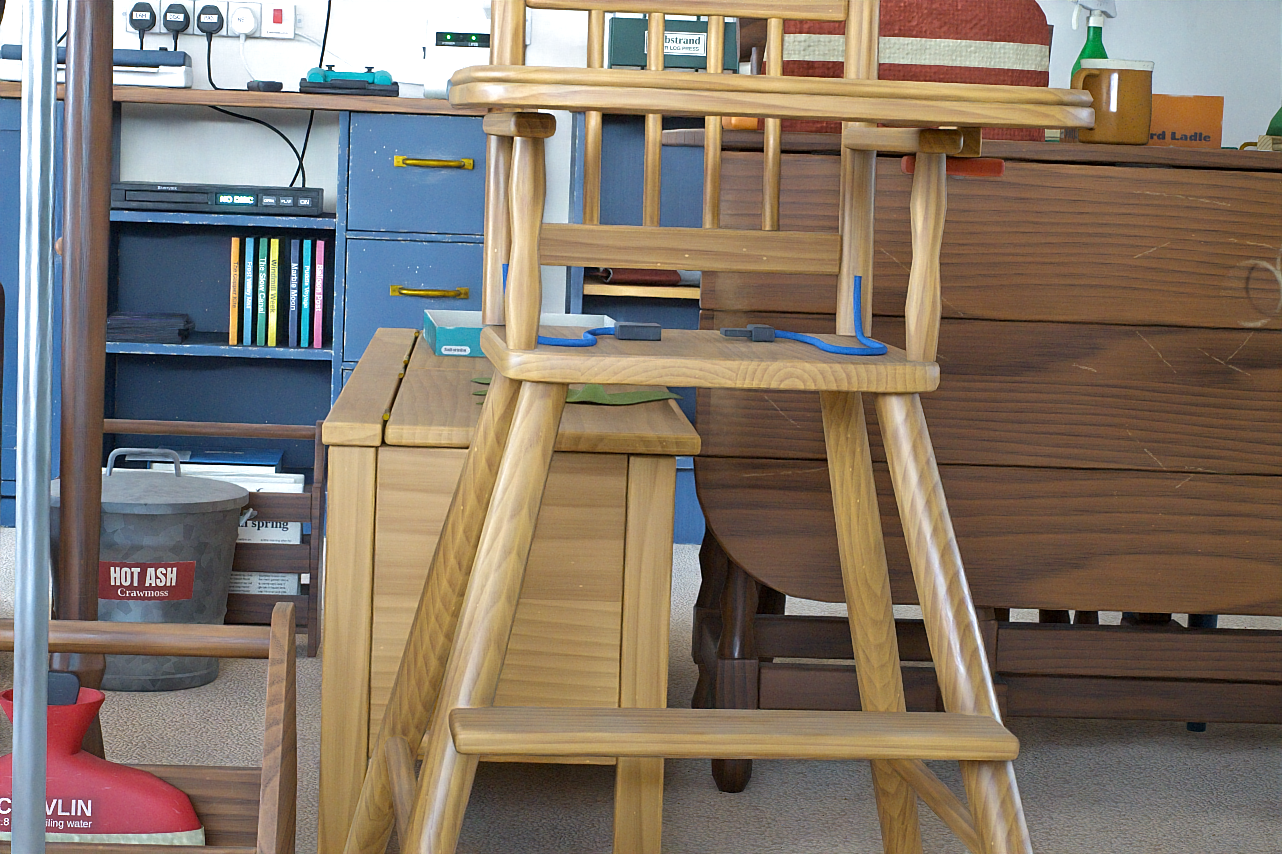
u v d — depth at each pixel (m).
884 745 2.013
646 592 2.723
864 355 2.178
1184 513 3.123
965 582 2.119
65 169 2.351
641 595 2.723
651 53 2.371
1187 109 3.351
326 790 2.727
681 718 2.044
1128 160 3.104
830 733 2.013
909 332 2.144
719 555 3.524
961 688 2.101
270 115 5.373
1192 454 3.117
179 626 1.898
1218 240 3.095
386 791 2.478
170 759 3.282
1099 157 3.102
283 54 5.363
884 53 3.100
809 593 3.111
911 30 3.097
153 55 5.069
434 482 2.709
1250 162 3.111
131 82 5.065
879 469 3.101
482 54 5.217
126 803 1.845
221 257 5.352
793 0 2.380
